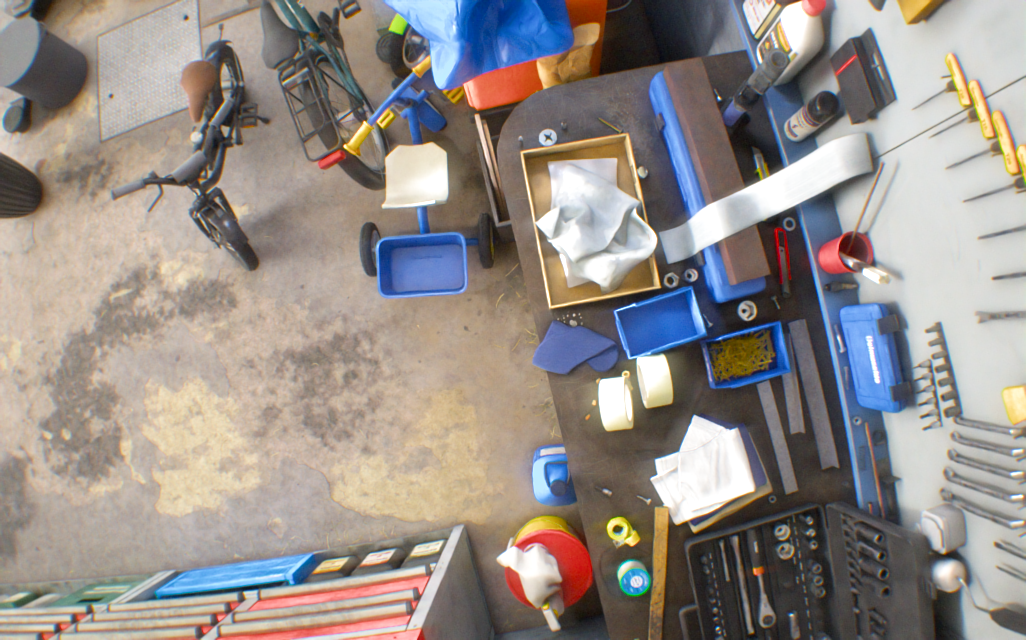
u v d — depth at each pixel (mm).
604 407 1193
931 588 866
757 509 1275
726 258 1175
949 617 949
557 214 1241
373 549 2130
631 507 1283
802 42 998
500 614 2119
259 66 2241
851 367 1140
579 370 1300
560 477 1842
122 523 2168
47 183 2250
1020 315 683
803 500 1273
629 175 1313
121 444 2186
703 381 1292
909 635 983
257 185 2217
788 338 1271
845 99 978
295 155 2219
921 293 927
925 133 813
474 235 2187
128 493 2174
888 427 1123
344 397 2173
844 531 1196
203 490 2169
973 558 865
